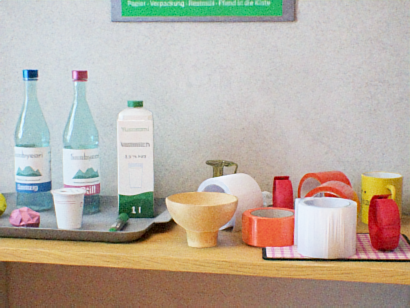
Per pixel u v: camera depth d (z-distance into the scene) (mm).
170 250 1567
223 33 1895
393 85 1834
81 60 1972
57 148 2014
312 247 1501
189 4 1896
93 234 1614
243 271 1499
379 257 1502
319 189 1621
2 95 2024
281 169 1910
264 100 1896
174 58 1926
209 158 1941
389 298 1889
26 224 1695
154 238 1656
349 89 1855
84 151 1820
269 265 1488
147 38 1932
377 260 1489
